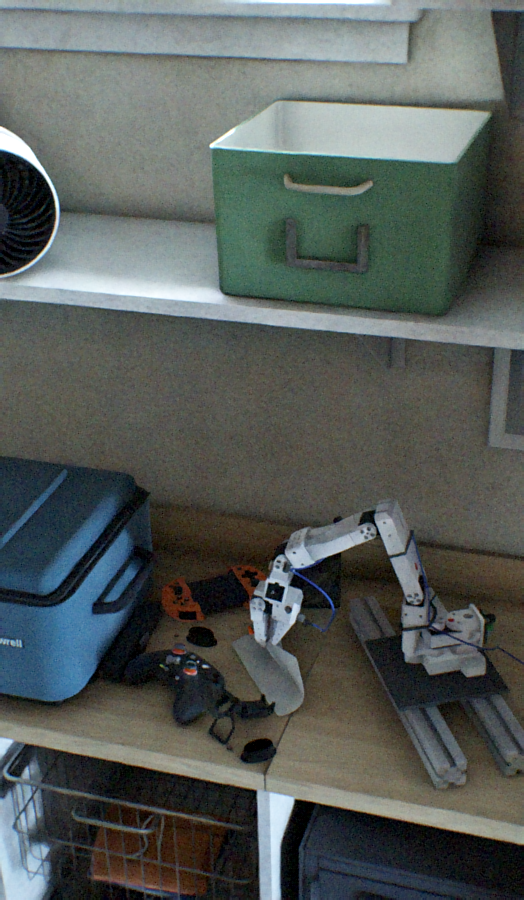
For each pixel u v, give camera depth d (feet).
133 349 6.554
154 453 6.820
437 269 4.854
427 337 4.925
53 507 6.064
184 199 6.076
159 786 7.904
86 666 5.824
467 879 5.637
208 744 5.587
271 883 5.832
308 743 5.581
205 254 5.675
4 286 5.397
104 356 6.627
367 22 5.395
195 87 5.800
